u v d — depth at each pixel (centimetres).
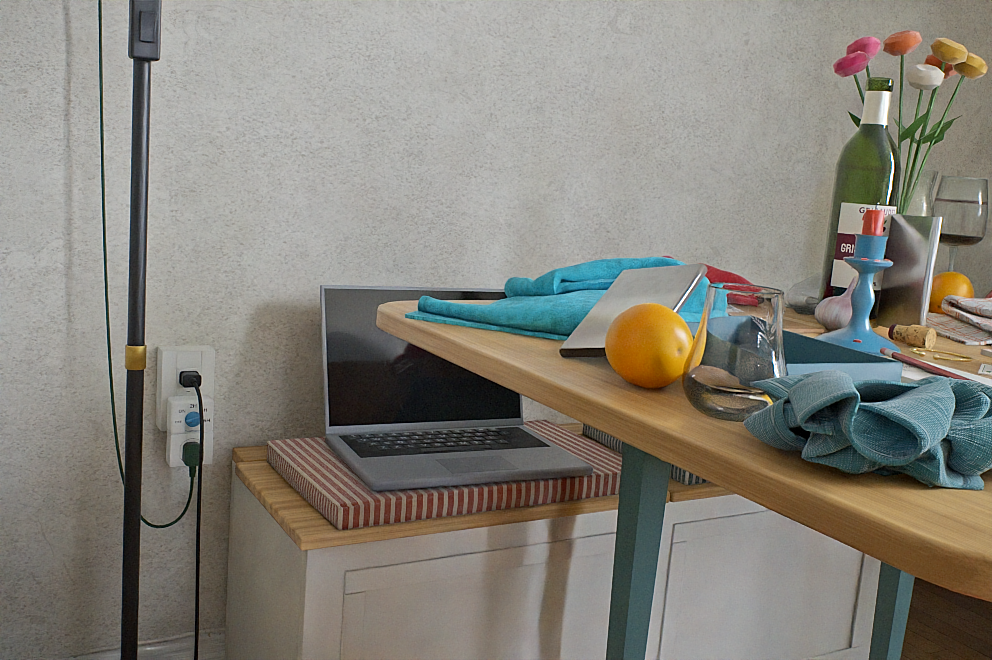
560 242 175.0
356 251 155.9
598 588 145.0
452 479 128.8
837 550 171.2
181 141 139.6
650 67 178.1
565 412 73.1
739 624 161.9
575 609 143.4
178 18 136.5
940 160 223.0
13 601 139.2
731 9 185.1
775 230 201.0
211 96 140.6
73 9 129.8
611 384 75.3
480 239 166.8
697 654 158.1
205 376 143.6
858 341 99.9
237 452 148.0
